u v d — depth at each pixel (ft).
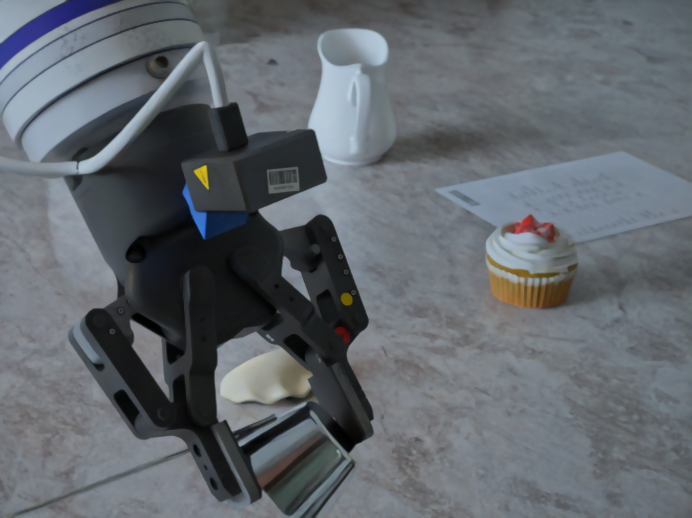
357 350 2.925
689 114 4.444
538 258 3.070
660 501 2.428
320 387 2.045
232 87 4.636
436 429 2.636
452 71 4.852
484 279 3.264
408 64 4.924
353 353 2.913
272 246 2.031
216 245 1.985
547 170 3.944
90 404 2.701
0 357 2.872
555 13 5.639
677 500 2.432
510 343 2.966
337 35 3.991
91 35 1.869
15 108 1.919
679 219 3.627
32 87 1.887
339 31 3.997
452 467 2.515
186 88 1.953
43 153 1.922
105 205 1.914
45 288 3.179
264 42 5.162
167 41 1.911
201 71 1.952
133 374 1.852
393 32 5.326
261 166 1.724
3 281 3.210
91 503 2.393
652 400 2.752
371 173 3.905
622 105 4.521
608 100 4.569
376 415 2.680
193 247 1.966
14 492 2.421
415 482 2.468
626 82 4.761
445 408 2.709
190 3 5.694
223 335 1.946
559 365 2.879
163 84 1.747
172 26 1.930
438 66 4.907
